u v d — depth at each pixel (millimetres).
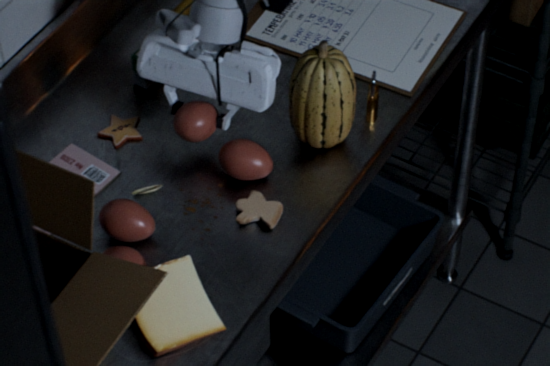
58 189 1573
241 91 1879
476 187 3137
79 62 2109
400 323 2645
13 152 579
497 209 2909
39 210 1606
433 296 2927
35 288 640
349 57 2100
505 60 3149
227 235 1871
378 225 2771
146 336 1720
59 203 1584
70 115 2033
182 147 1985
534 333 2856
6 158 572
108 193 1927
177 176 1946
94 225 1887
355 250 2728
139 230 1831
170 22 1831
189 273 1778
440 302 2916
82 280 1559
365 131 2001
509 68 3141
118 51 2127
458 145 2631
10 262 612
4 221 593
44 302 653
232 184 1934
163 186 1934
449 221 2782
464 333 2860
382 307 2585
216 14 1829
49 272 1679
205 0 1827
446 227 2771
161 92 2063
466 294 2929
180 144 1989
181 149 1982
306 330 2587
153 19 2177
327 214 1894
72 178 1553
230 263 1838
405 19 2159
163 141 1993
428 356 2822
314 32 2141
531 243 3021
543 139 2970
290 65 2098
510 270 2971
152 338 1722
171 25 1827
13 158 580
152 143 1991
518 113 3012
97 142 1994
